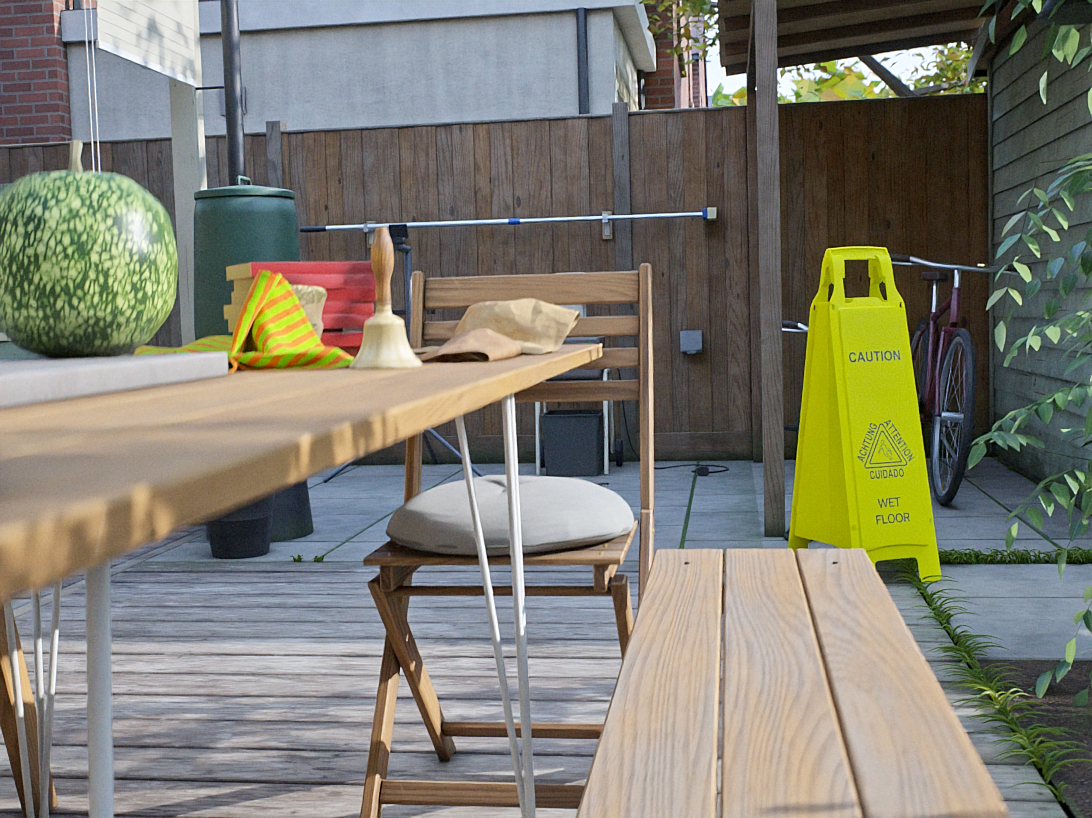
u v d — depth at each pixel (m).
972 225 6.321
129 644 3.197
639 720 1.100
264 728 2.511
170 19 4.652
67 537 0.416
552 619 3.323
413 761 2.301
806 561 1.752
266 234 4.518
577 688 2.712
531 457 6.719
